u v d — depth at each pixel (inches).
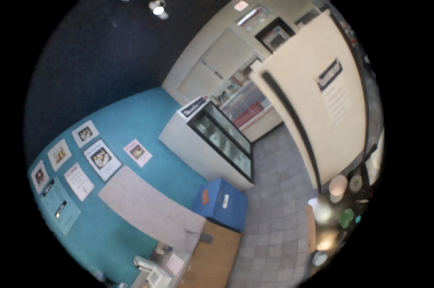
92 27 13.03
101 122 53.68
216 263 25.77
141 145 67.54
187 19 53.00
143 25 34.97
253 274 16.43
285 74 11.60
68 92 23.14
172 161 77.06
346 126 8.95
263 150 97.02
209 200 55.14
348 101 7.01
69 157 28.05
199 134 64.78
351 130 8.24
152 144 73.92
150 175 60.43
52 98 13.63
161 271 16.55
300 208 32.60
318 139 13.44
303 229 21.90
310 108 12.08
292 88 12.11
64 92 20.43
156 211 31.94
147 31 41.35
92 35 16.39
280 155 74.03
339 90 7.67
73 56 14.77
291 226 28.83
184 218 35.17
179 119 63.85
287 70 11.18
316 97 10.81
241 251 35.51
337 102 8.80
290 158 63.23
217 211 47.85
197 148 70.68
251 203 63.23
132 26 30.54
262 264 19.99
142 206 30.43
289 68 10.91
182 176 74.98
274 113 94.83
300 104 12.62
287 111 13.63
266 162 82.58
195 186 76.56
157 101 102.05
